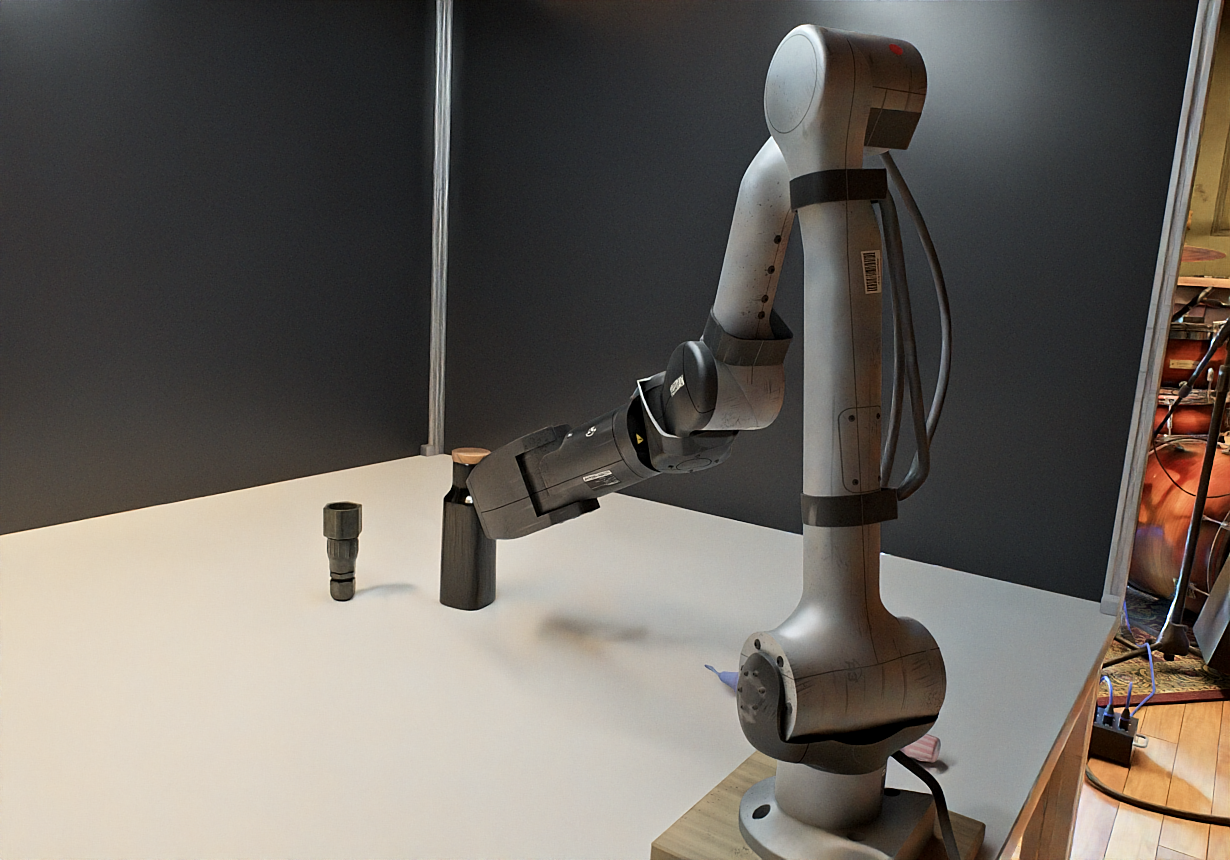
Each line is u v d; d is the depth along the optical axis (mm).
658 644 900
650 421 731
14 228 1071
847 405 543
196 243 1252
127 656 814
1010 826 634
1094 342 1054
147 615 903
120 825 584
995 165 1090
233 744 683
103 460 1195
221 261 1286
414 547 1148
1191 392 2936
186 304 1254
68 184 1111
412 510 1306
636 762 689
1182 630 2722
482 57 1507
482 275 1565
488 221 1543
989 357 1120
